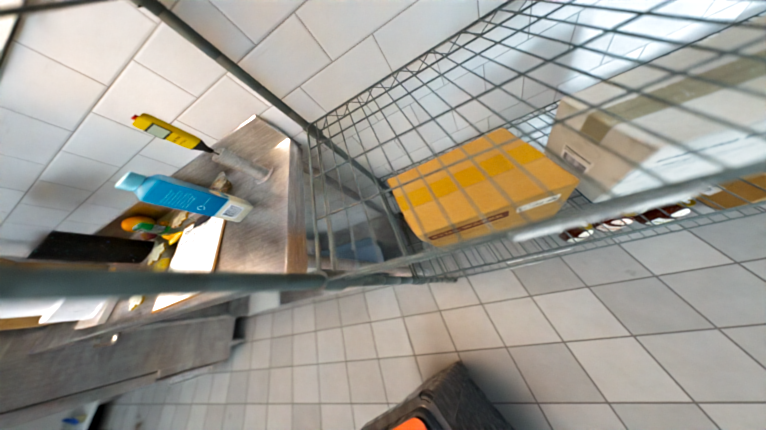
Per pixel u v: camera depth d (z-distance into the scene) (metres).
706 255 0.669
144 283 0.127
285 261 0.326
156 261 0.600
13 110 0.403
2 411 0.716
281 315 1.402
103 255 0.571
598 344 0.687
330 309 1.241
